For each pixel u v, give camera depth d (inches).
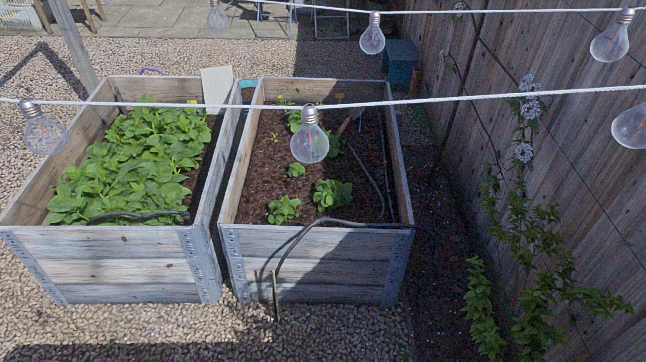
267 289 75.29
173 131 87.55
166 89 98.37
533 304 48.82
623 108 45.86
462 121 95.96
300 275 71.98
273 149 87.76
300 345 72.90
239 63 147.43
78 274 70.51
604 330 49.05
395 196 78.36
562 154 56.97
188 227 63.10
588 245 51.62
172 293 75.28
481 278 55.20
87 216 67.39
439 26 113.25
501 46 76.50
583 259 52.73
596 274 50.05
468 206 91.77
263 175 82.13
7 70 140.31
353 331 74.43
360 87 98.46
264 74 142.28
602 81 48.98
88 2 186.03
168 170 76.40
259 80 96.14
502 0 75.65
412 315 77.29
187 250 66.23
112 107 97.76
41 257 66.98
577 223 53.95
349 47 159.24
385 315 77.57
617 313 46.85
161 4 186.53
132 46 155.41
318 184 77.35
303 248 66.55
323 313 76.88
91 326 74.05
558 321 57.98
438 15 114.40
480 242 85.07
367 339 73.51
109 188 73.15
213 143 93.02
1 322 74.33
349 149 88.36
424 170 107.61
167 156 78.75
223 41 160.44
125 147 80.33
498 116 76.76
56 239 63.79
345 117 97.09
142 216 62.67
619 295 41.93
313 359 70.62
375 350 72.73
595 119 50.65
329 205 74.52
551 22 59.63
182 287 73.99
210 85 97.23
